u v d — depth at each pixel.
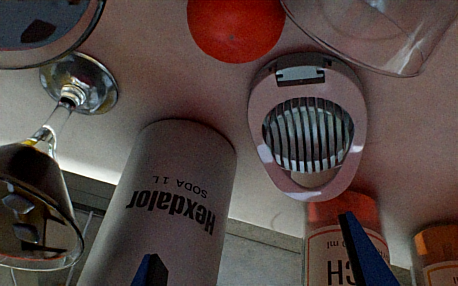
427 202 0.395
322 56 0.294
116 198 0.316
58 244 0.270
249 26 0.233
